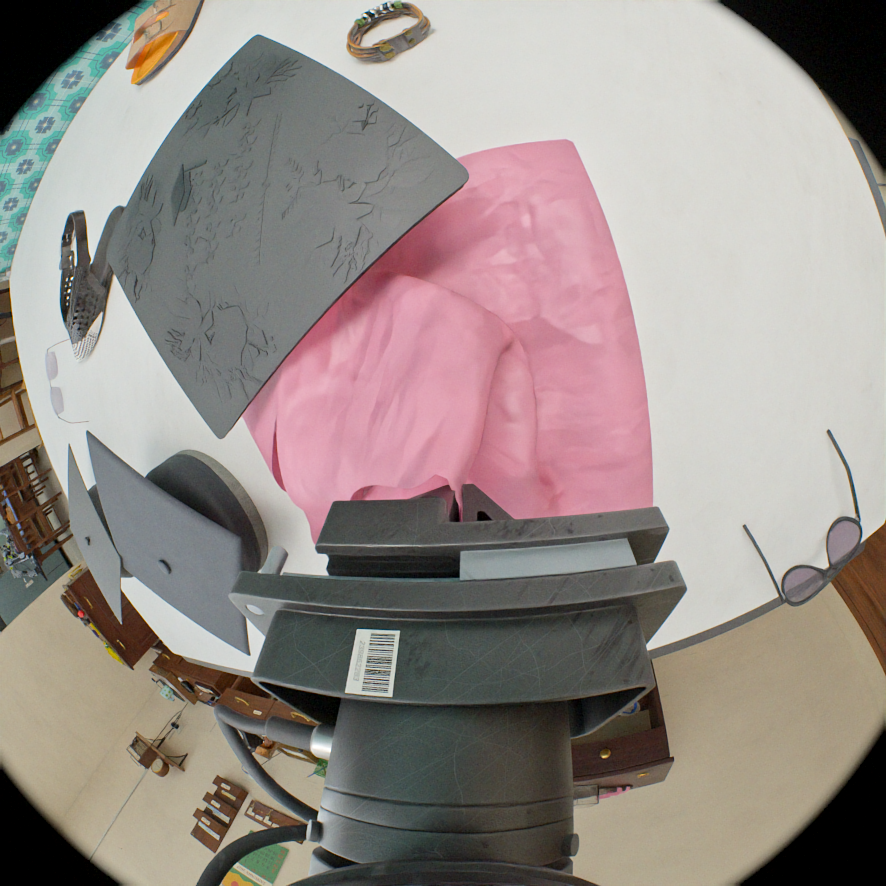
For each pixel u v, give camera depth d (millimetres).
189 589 315
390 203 147
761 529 246
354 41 146
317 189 149
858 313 131
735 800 388
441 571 83
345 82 117
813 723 394
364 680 55
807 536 230
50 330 374
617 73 130
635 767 623
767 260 161
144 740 1295
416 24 125
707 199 161
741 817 302
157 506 257
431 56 156
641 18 82
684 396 227
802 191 114
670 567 61
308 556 378
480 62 153
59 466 535
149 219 170
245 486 360
